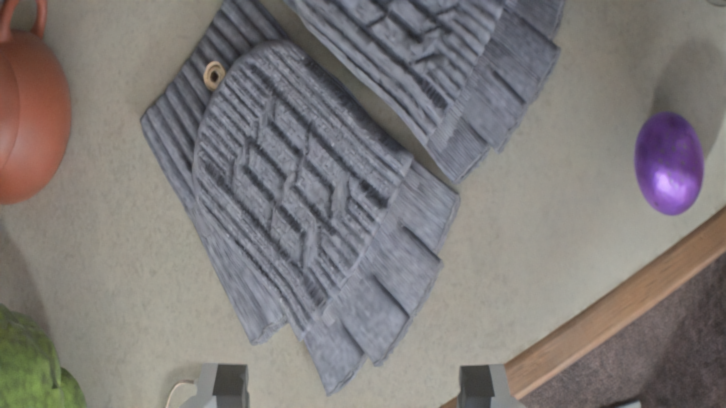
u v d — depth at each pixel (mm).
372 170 449
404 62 438
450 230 456
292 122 464
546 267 437
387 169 446
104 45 530
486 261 450
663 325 1196
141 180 528
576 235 428
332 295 464
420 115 436
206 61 493
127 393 544
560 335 437
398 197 457
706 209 396
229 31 485
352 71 454
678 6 391
